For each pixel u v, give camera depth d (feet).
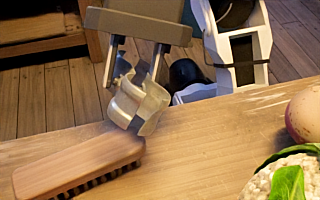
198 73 4.510
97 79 6.096
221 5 2.723
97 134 1.600
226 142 1.560
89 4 5.477
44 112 5.559
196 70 4.544
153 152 1.526
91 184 1.418
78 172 1.297
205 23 2.760
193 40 6.867
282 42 6.783
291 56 6.477
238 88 2.799
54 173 1.295
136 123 1.644
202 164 1.480
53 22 5.906
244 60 2.947
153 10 1.140
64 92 5.875
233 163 1.481
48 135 1.600
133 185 1.413
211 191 1.390
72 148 1.375
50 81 6.072
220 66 2.840
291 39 6.848
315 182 0.956
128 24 1.126
